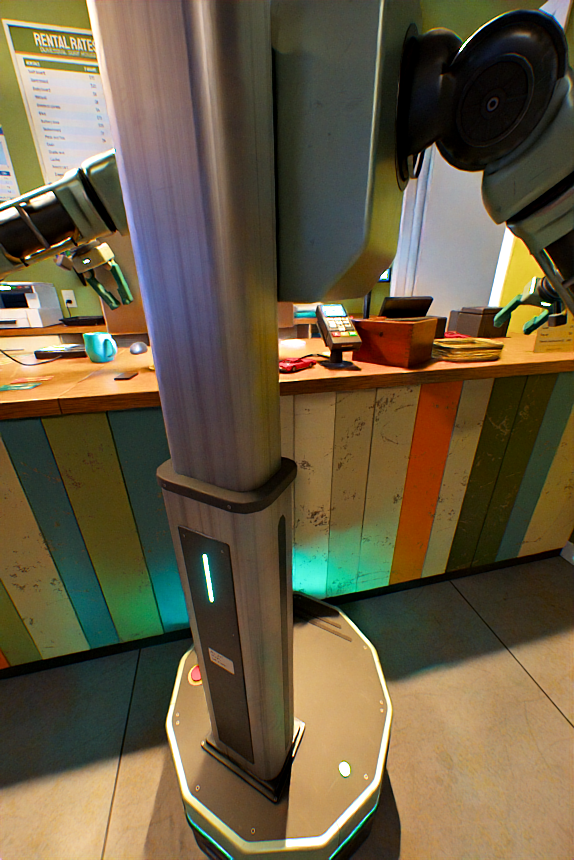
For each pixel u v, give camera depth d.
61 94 2.080
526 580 1.330
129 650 1.093
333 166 0.288
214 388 0.313
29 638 0.973
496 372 0.924
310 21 0.258
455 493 1.128
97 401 0.716
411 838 0.711
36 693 0.984
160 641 1.108
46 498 0.810
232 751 0.616
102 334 1.018
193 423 0.345
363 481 1.017
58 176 2.232
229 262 0.263
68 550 0.882
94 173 0.440
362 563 1.167
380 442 0.968
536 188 0.307
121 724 0.909
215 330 0.287
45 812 0.757
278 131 0.297
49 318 2.326
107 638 1.041
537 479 1.195
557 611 1.201
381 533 1.126
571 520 1.347
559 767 0.812
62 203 0.456
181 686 0.763
